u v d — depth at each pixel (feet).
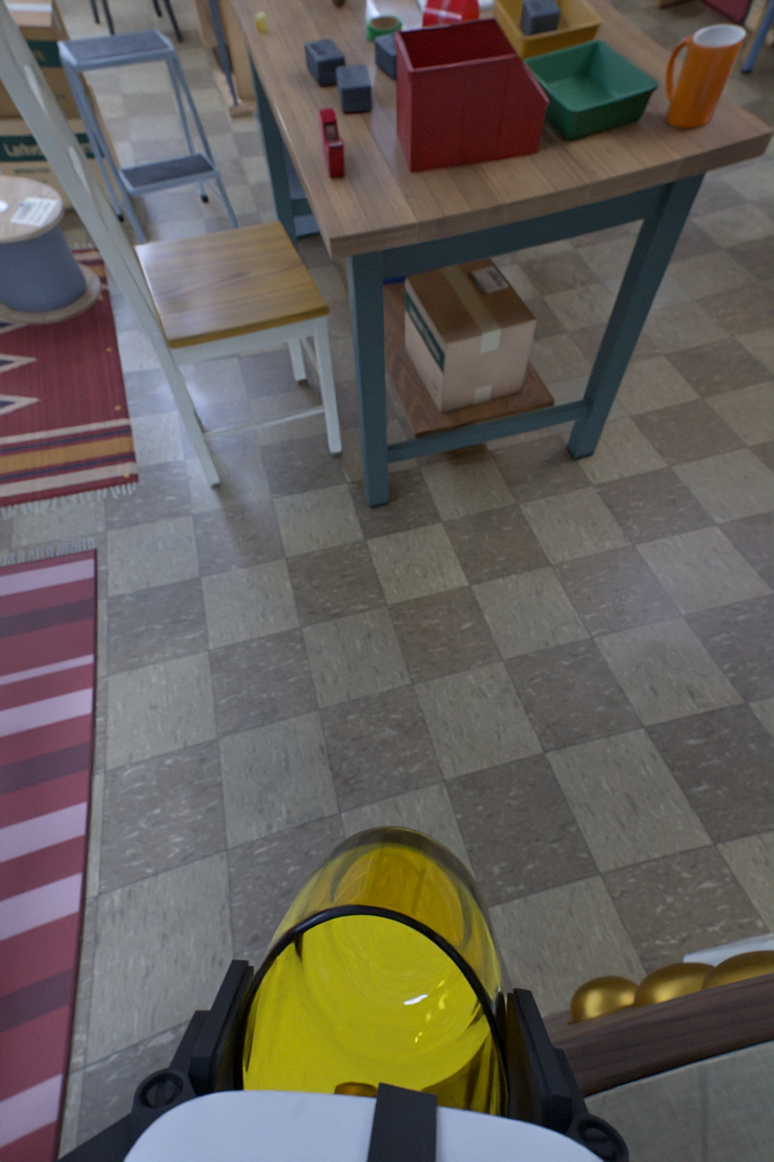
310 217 8.099
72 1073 3.389
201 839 3.951
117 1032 3.459
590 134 3.907
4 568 5.223
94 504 5.653
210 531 5.445
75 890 3.816
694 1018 0.984
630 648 4.654
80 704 4.494
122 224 8.454
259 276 4.993
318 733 4.317
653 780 4.095
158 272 5.019
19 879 3.870
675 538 5.252
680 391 6.324
